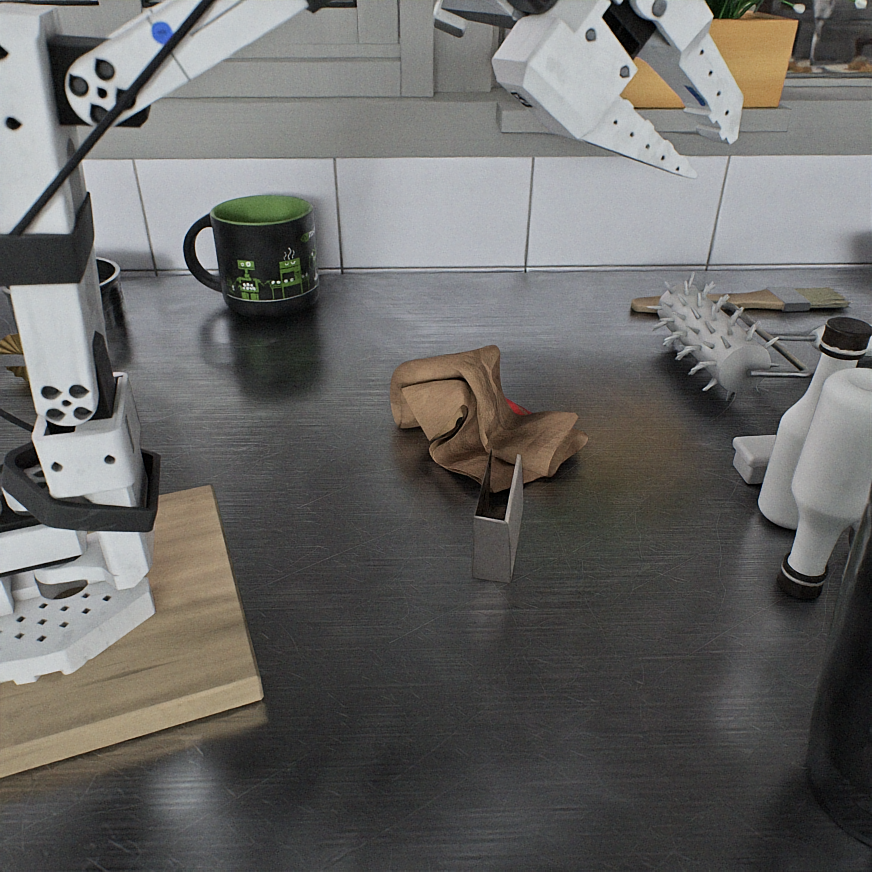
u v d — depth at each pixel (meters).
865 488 0.356
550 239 0.814
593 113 0.296
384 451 0.525
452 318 0.711
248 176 0.769
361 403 0.579
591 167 0.774
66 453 0.307
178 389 0.597
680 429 0.549
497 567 0.412
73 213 0.272
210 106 0.731
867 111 0.751
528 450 0.495
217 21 0.243
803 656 0.374
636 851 0.294
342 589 0.413
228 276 0.691
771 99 0.702
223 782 0.318
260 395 0.589
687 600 0.406
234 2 0.241
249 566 0.428
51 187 0.251
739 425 0.554
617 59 0.289
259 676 0.344
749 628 0.390
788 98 0.752
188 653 0.354
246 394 0.591
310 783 0.318
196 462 0.513
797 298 0.728
